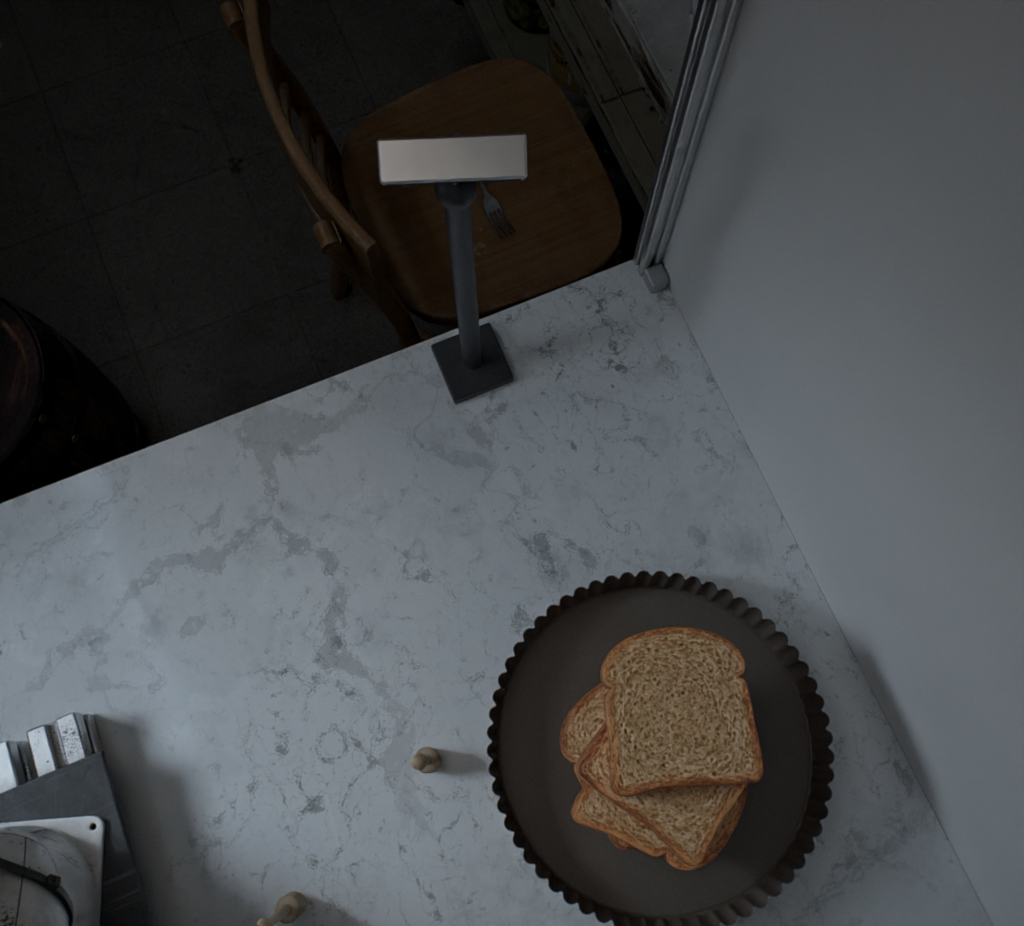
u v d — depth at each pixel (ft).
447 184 2.132
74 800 2.672
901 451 2.176
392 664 2.905
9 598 2.971
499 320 3.192
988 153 1.568
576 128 5.023
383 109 5.065
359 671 2.901
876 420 2.229
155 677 2.904
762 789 2.799
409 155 2.027
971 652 2.225
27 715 2.881
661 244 3.058
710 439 3.076
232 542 3.008
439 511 3.025
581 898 2.715
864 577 2.615
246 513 3.031
